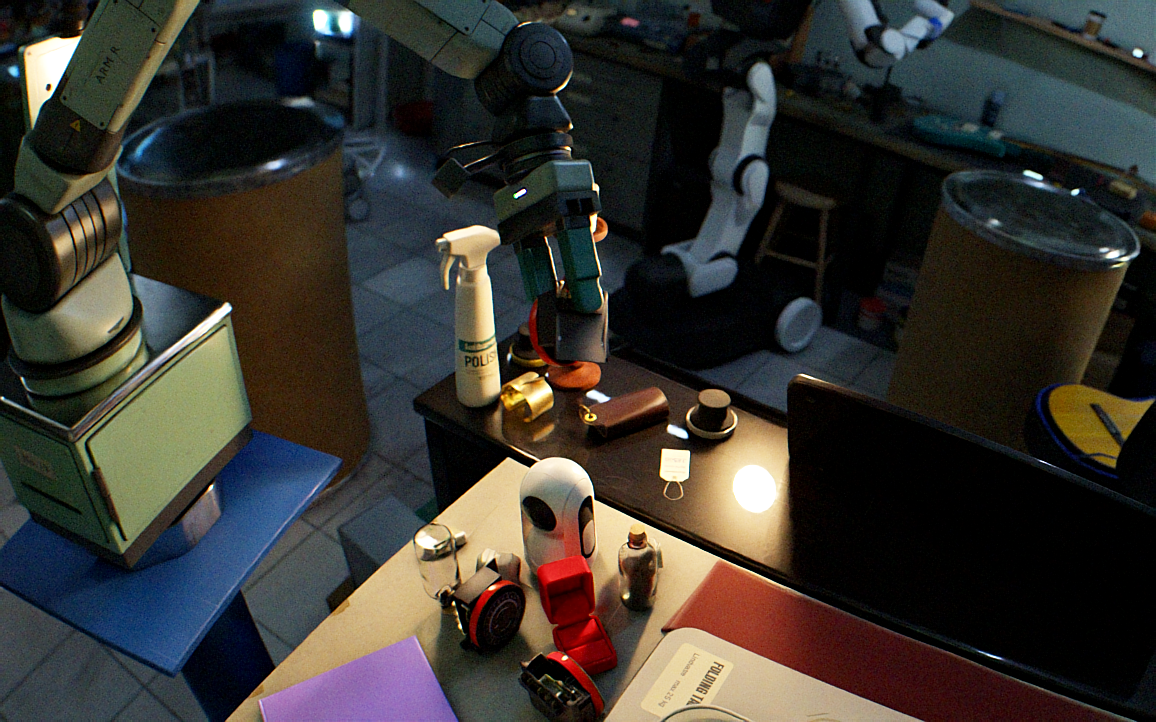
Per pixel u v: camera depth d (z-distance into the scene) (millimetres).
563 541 725
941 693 842
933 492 1036
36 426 359
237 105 1198
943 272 2174
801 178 3034
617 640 726
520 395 923
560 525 697
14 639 797
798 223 3291
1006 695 872
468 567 701
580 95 2690
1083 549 1054
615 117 2715
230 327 589
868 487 1062
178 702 1011
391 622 612
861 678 815
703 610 797
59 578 444
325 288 1372
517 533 762
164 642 494
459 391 862
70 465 391
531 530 722
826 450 1022
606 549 803
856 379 2908
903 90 3154
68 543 472
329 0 1851
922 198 3395
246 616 717
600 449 926
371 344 2012
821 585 912
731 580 843
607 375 1034
